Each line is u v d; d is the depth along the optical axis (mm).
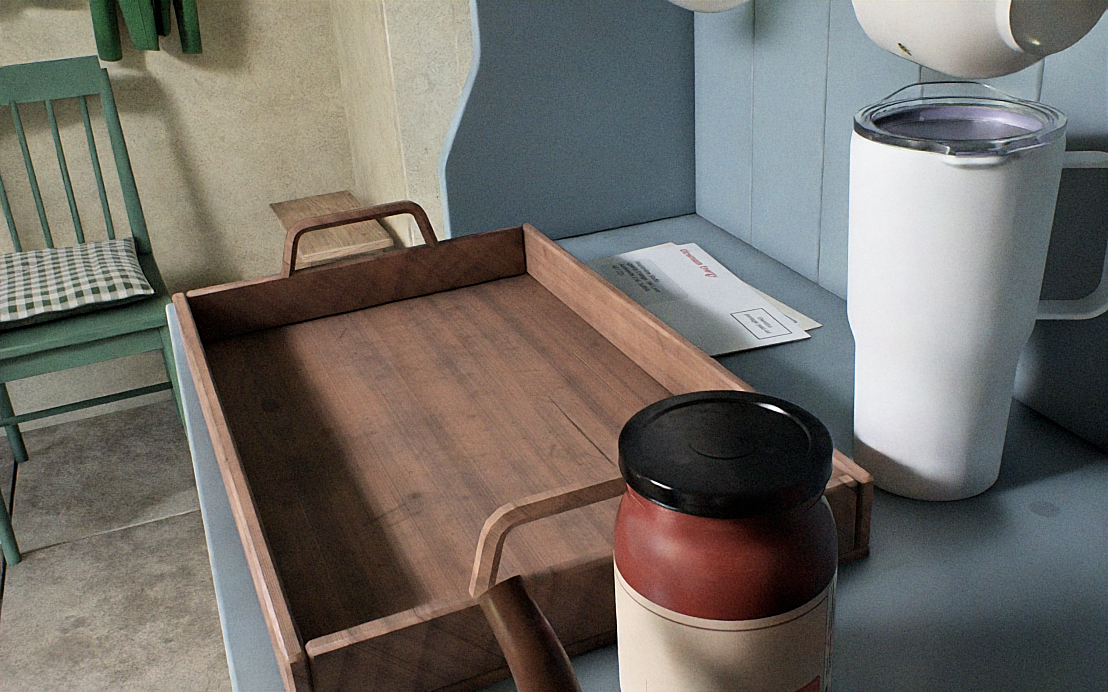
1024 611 480
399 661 438
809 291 808
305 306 803
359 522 567
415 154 2168
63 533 2295
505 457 614
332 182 2744
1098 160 499
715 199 938
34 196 2362
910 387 533
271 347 772
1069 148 565
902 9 377
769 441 375
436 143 2174
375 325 793
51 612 2057
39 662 1931
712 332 751
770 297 801
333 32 2605
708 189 947
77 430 2704
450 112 2159
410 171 2178
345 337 778
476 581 440
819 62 754
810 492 355
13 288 2139
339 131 2701
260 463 628
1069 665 448
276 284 788
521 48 869
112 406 2771
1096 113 544
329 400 692
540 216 931
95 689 1858
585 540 538
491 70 867
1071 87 555
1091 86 543
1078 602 482
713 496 346
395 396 691
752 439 376
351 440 644
